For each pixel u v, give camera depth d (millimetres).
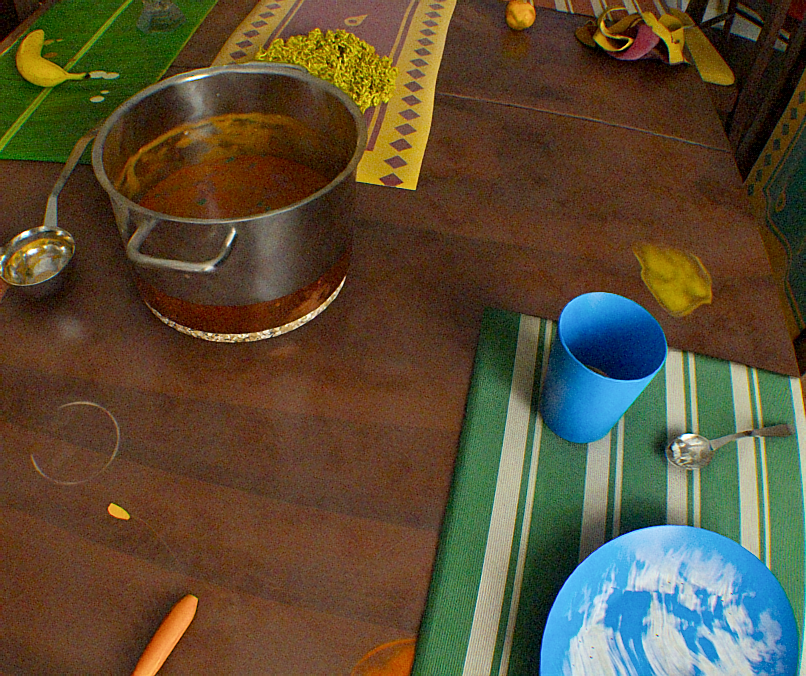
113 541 419
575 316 464
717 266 614
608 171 694
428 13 904
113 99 735
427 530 439
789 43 2093
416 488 458
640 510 451
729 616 396
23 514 424
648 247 623
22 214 610
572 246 616
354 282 572
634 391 423
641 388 424
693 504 454
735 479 467
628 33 835
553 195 661
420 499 453
